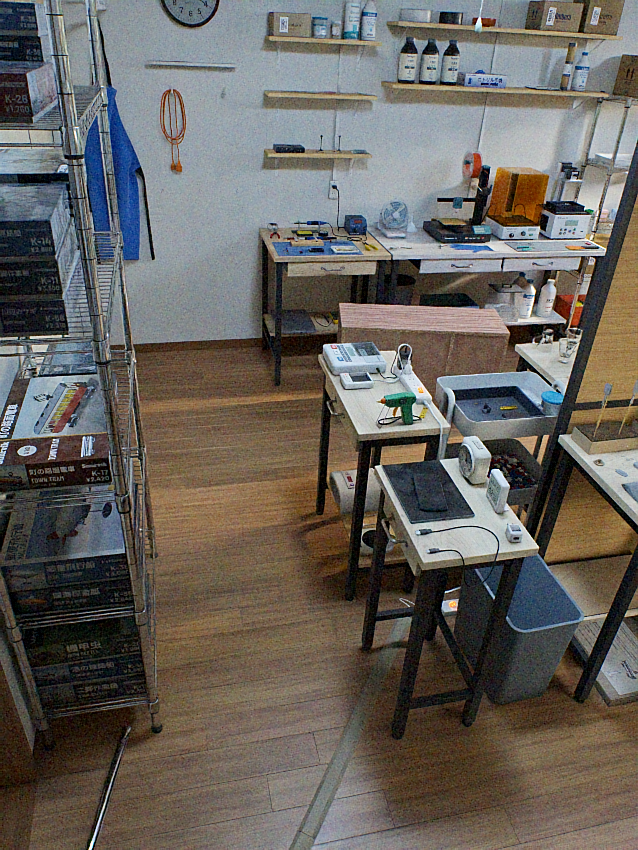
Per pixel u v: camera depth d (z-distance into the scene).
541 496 2.068
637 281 1.706
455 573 2.430
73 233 1.344
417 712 1.926
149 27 3.022
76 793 1.675
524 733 1.883
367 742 1.837
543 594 1.983
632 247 1.647
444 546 1.491
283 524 2.622
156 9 2.990
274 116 3.349
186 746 1.801
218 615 2.205
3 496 1.633
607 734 1.891
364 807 1.682
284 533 2.576
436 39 3.207
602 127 3.757
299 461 3.003
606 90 3.645
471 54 3.391
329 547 2.519
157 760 1.762
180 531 2.556
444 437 2.095
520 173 3.486
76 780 1.704
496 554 1.474
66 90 0.956
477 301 4.205
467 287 4.133
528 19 3.312
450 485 1.678
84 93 1.427
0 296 1.132
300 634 2.153
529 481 2.247
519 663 1.841
